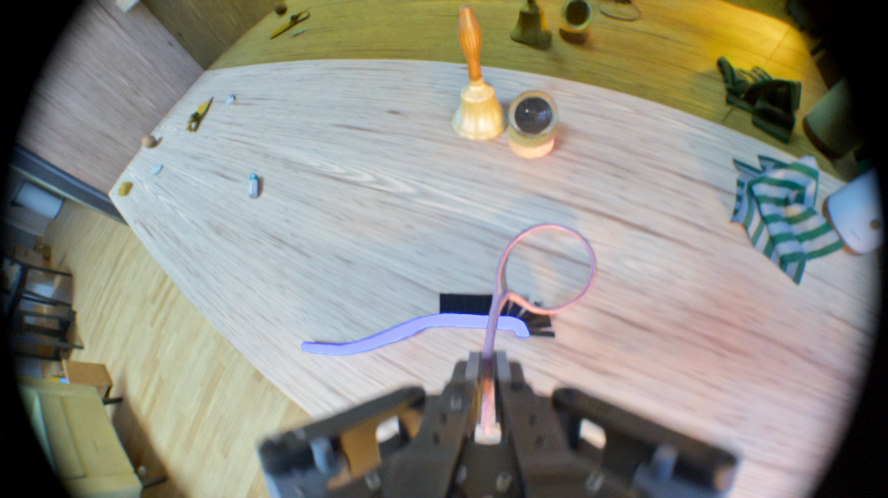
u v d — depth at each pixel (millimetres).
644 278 252
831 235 179
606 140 320
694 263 244
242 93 587
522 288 275
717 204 259
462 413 71
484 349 135
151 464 798
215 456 774
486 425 139
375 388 266
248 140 485
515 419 67
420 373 264
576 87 364
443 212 326
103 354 1097
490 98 317
